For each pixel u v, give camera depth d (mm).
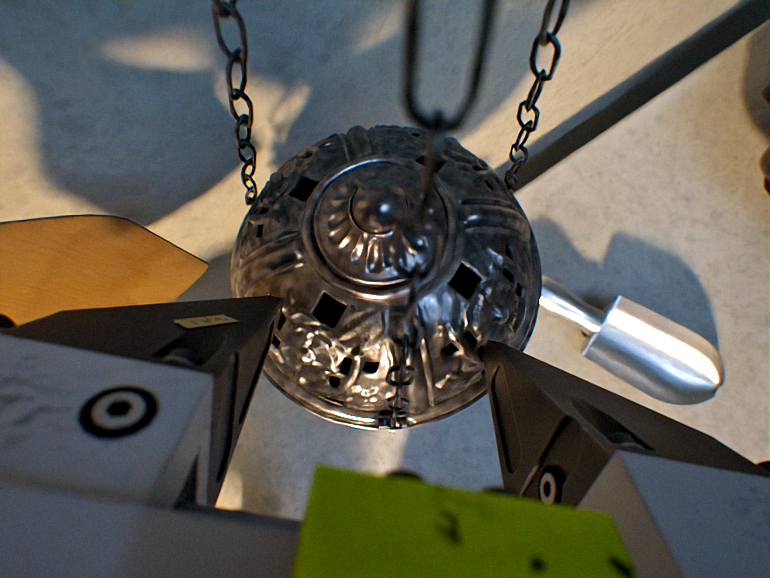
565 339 298
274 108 167
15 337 61
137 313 87
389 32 167
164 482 50
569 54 264
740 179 304
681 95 321
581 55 274
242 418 99
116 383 58
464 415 297
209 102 148
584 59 281
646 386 279
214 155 169
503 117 285
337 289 125
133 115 136
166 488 52
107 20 110
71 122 127
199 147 162
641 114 322
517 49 227
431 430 298
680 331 271
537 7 207
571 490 77
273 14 134
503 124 294
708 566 54
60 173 138
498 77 240
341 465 302
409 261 122
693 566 53
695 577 52
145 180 160
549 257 311
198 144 160
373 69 179
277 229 136
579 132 400
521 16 206
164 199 174
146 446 51
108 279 122
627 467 65
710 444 84
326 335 129
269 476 307
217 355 74
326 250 125
